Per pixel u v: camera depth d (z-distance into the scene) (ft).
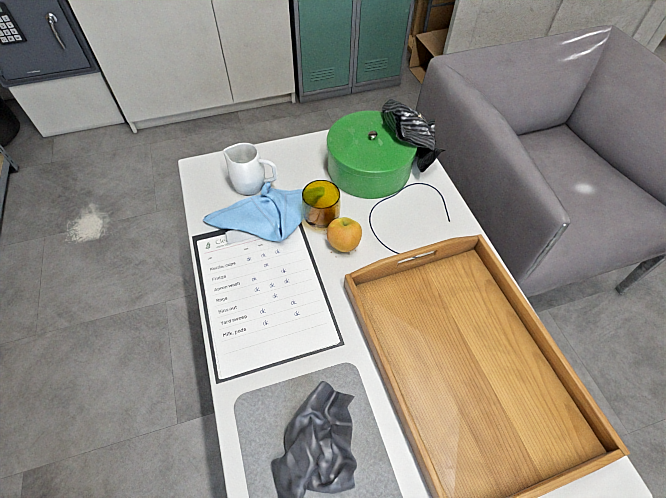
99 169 6.537
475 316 2.499
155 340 4.965
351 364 2.346
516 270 3.687
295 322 2.481
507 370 2.317
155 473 4.178
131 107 6.570
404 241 2.841
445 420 2.165
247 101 7.282
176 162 6.640
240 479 2.030
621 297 5.353
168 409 4.525
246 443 2.111
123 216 6.015
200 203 3.013
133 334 5.005
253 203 2.947
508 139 3.517
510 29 6.327
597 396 4.647
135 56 5.974
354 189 2.998
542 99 4.413
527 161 3.377
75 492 4.078
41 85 6.275
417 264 2.669
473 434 2.128
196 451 4.295
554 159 4.414
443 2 8.051
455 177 4.239
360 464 2.063
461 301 2.555
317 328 2.461
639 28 6.630
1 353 4.856
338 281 2.660
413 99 7.607
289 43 6.515
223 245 2.789
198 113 7.179
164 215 6.033
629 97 4.190
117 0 5.357
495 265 2.585
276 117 7.284
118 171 6.517
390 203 3.030
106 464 4.219
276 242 2.807
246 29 6.143
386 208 3.003
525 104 4.393
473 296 2.575
